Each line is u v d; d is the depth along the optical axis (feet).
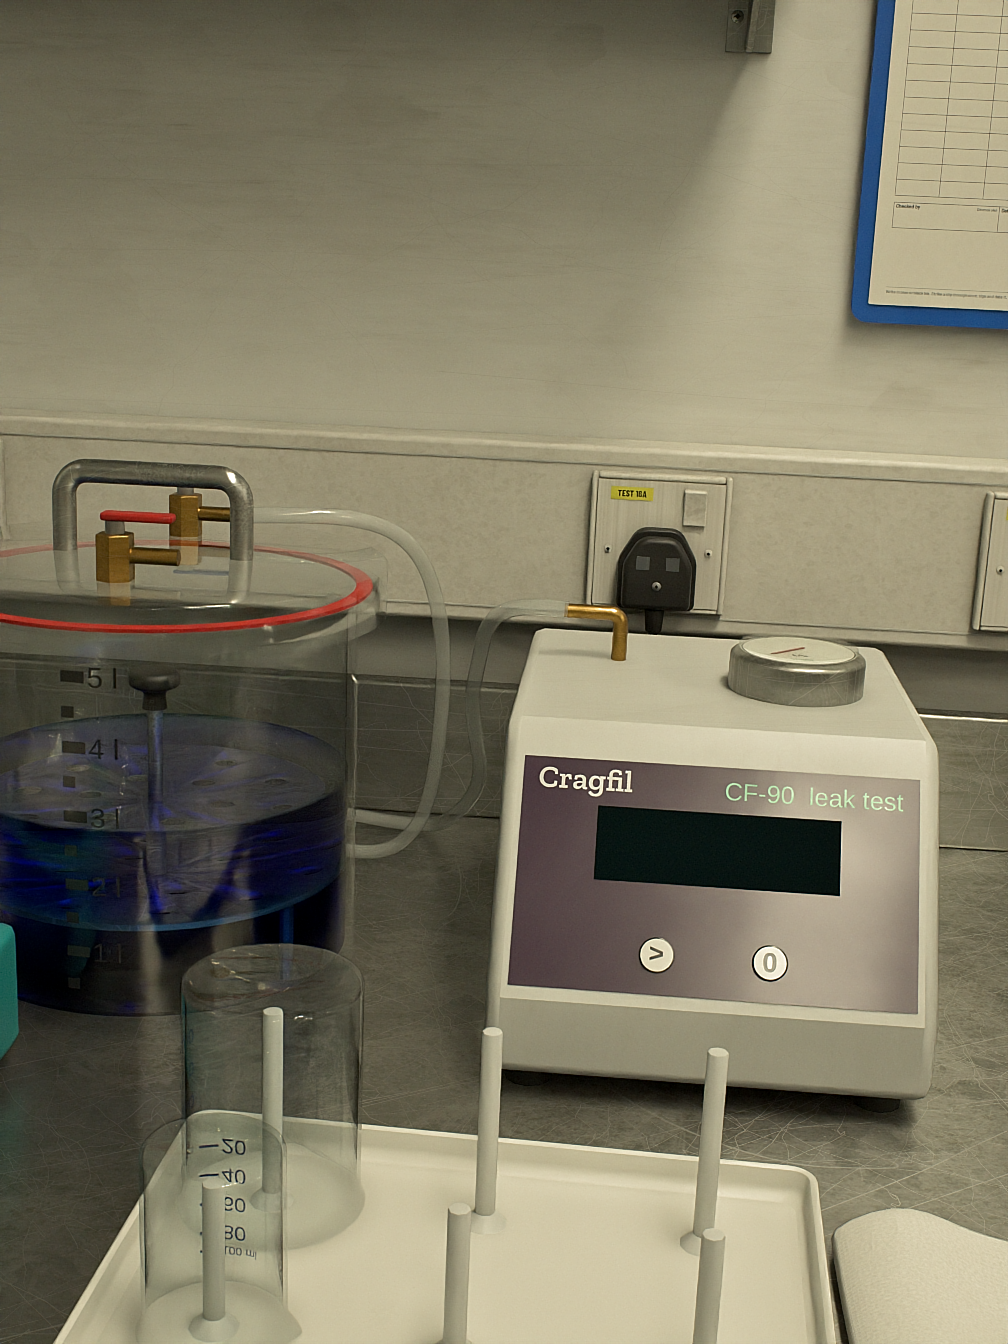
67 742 2.503
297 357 3.574
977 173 3.334
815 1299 2.018
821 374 3.495
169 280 3.556
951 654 3.618
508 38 3.382
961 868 3.511
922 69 3.294
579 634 3.128
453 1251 1.861
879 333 3.465
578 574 3.488
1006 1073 2.638
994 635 3.447
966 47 3.277
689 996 2.440
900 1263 2.013
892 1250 2.040
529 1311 1.988
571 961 2.463
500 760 3.656
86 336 3.600
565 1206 2.208
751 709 2.674
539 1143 2.278
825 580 3.449
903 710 2.706
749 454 3.404
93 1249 2.087
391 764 3.679
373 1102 2.470
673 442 3.526
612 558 3.442
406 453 3.452
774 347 3.490
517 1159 2.285
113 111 3.479
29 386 3.637
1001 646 3.453
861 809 2.506
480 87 3.409
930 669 3.630
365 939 3.036
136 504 3.527
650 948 2.457
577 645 3.044
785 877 2.481
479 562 3.498
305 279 3.533
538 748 2.557
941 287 3.394
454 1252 1.860
